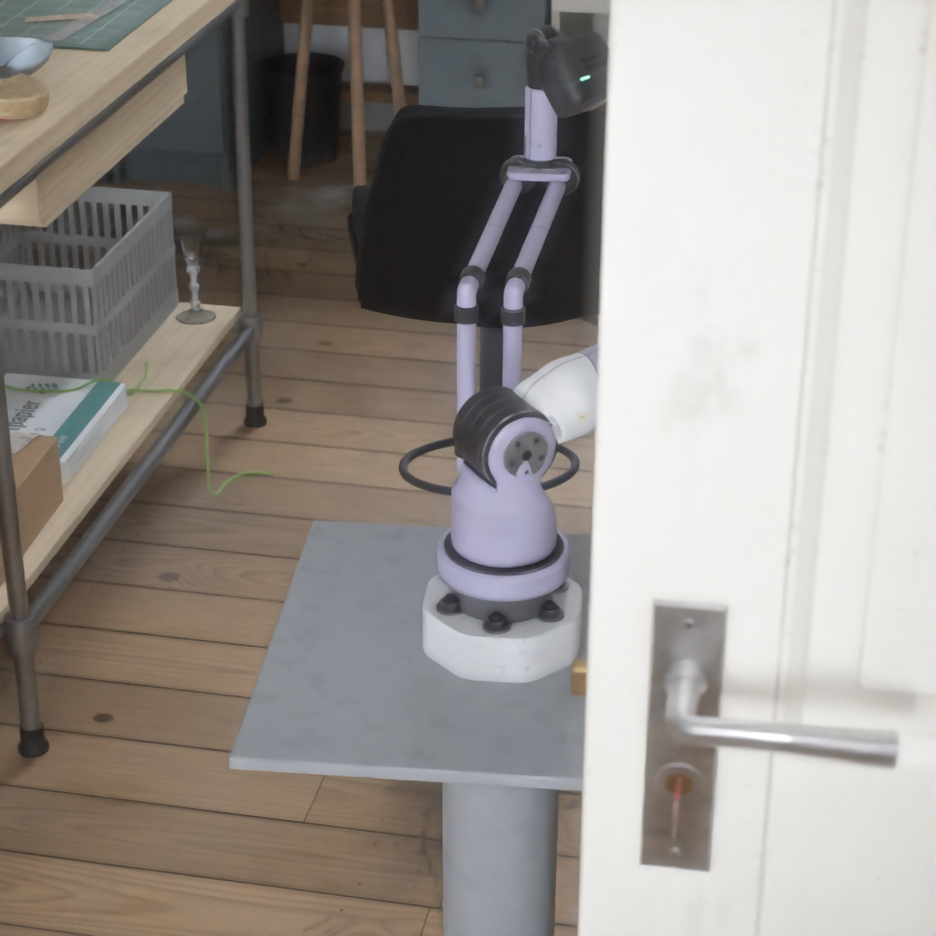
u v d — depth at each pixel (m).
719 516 1.146
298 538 3.518
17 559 2.807
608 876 1.268
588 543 2.077
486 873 1.965
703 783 1.220
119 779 2.893
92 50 2.997
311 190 5.106
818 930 1.261
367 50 5.460
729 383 1.110
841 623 1.177
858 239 1.075
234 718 3.030
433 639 1.869
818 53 1.023
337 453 3.808
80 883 2.687
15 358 3.503
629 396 1.123
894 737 1.128
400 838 2.775
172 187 5.122
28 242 3.847
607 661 1.200
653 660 1.188
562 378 1.802
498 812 1.932
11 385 3.405
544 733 1.776
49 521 3.091
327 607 1.963
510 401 1.796
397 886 2.684
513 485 1.795
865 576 1.161
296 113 5.043
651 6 1.026
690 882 1.260
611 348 1.112
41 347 3.483
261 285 4.545
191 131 5.020
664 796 1.228
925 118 1.035
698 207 1.069
